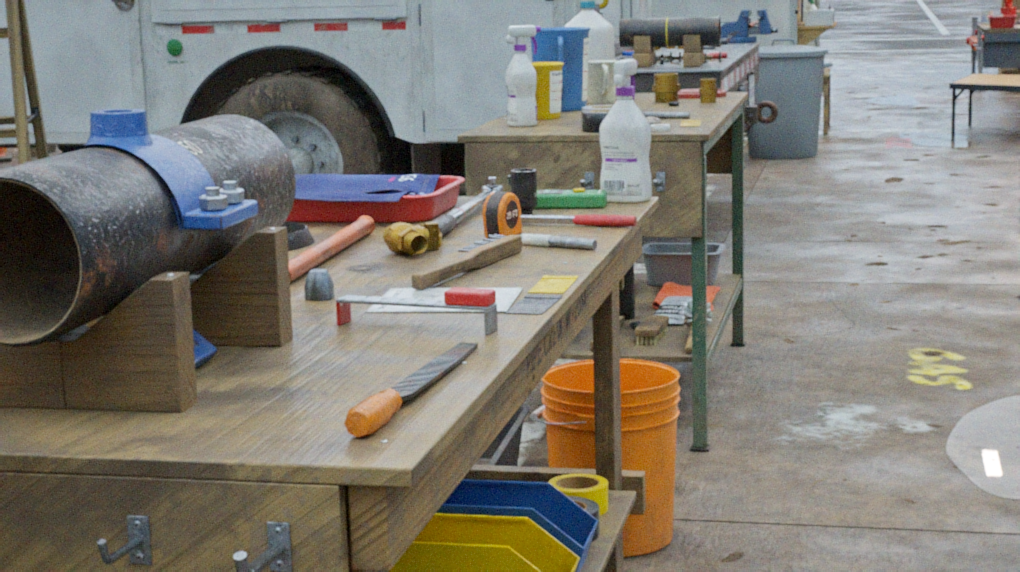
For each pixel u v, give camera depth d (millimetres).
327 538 1543
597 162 4199
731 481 4051
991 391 4809
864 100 14431
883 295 6199
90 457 1580
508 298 2252
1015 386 4856
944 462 4154
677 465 4192
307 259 2478
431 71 7005
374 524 1552
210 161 1950
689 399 4815
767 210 8350
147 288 1706
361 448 1580
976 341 5428
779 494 3943
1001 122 12271
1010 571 3414
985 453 4214
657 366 3700
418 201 2942
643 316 4806
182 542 1576
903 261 6868
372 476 1522
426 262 2560
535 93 4584
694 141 4138
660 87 5029
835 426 4498
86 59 7321
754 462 4198
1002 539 3600
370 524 1553
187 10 7181
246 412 1720
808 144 10436
